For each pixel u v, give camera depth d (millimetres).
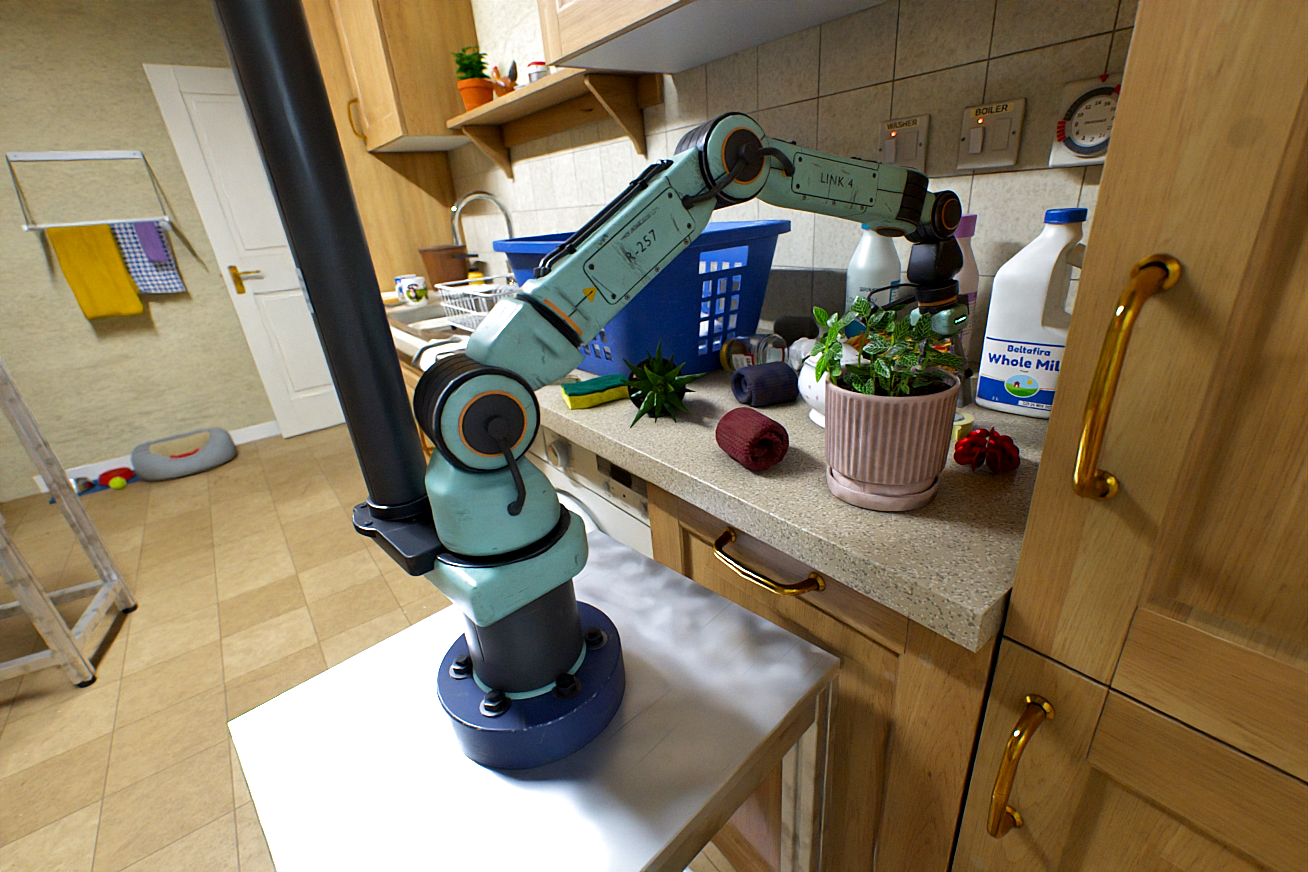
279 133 375
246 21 351
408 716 536
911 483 530
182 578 2206
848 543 504
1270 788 336
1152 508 340
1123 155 302
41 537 2610
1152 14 278
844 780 657
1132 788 401
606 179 1619
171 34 2910
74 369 3037
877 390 538
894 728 567
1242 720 337
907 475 525
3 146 2683
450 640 628
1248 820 350
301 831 442
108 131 2872
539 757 473
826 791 630
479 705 484
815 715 558
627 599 670
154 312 3166
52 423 3044
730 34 1014
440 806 452
